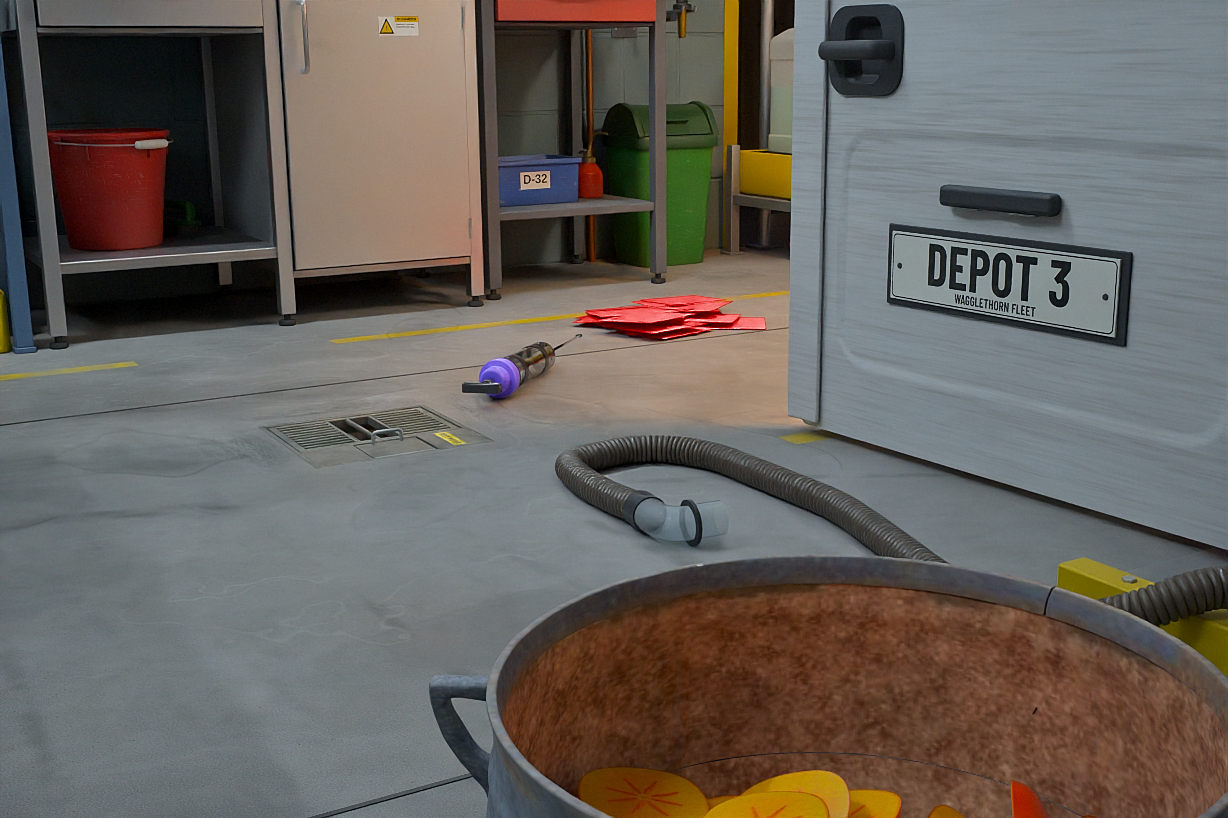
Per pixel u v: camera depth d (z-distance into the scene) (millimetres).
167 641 1527
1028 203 1885
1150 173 1754
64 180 3235
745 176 4437
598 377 2778
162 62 3658
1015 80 1899
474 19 3433
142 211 3285
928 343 2102
